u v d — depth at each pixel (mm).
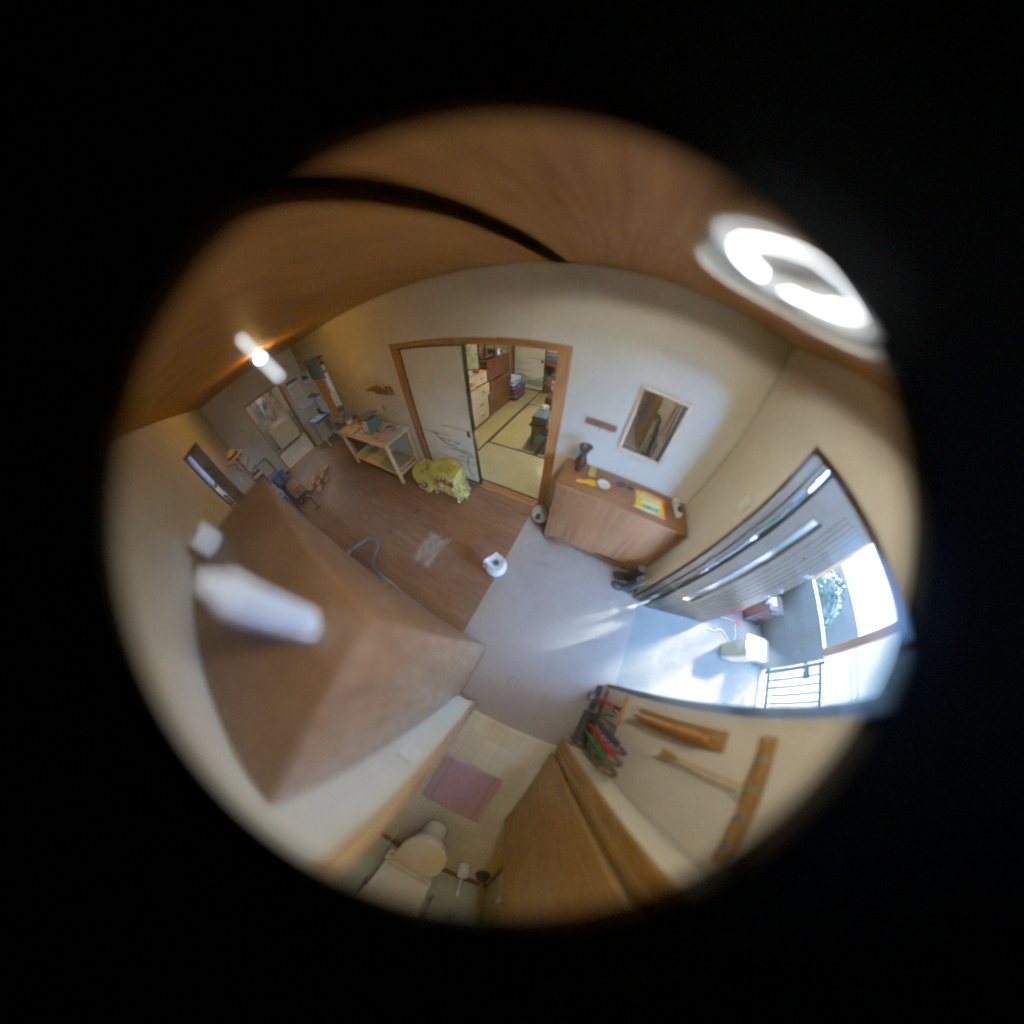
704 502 1283
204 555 269
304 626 227
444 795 859
